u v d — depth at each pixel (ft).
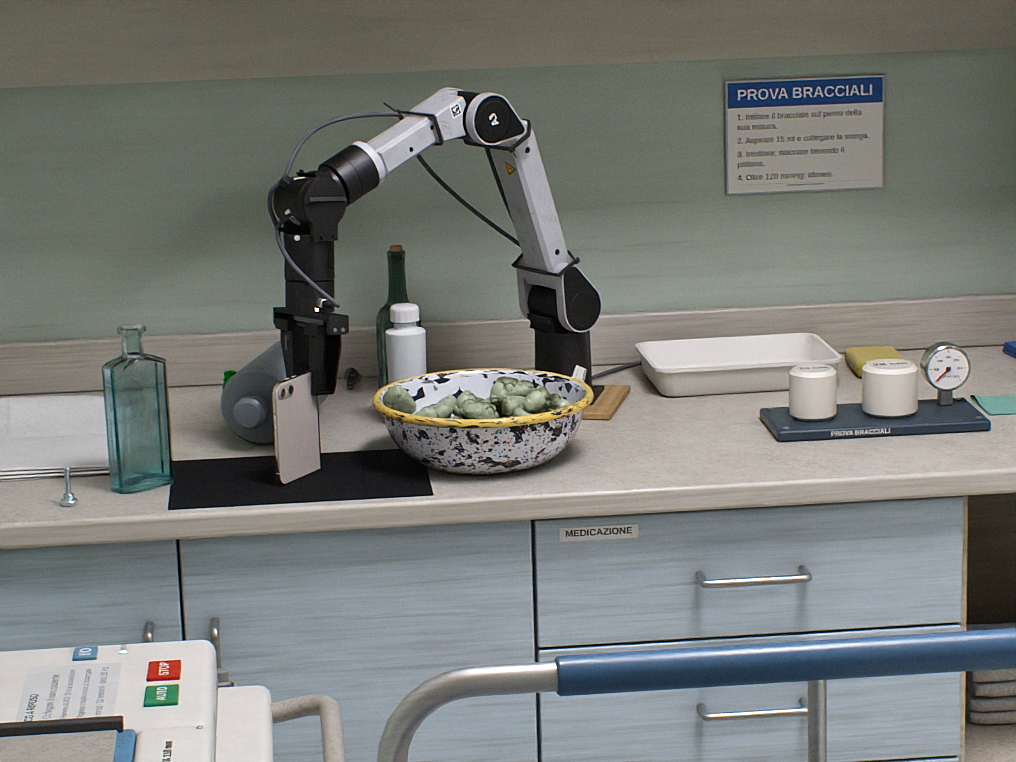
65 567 9.418
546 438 9.631
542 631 9.655
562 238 10.487
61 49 10.925
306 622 9.557
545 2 11.078
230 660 9.562
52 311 11.181
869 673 6.076
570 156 11.244
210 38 10.975
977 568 11.741
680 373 10.761
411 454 9.743
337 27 11.017
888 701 9.857
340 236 11.227
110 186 11.080
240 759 7.539
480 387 10.279
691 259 11.404
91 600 9.457
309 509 9.376
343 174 9.753
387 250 11.262
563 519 9.564
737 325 11.427
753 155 11.305
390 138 9.919
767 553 9.670
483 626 9.628
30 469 9.875
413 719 5.996
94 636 9.490
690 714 9.790
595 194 11.294
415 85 11.107
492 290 11.349
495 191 11.248
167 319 11.238
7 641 9.462
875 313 11.476
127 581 9.454
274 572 9.500
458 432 9.539
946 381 10.319
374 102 11.107
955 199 11.458
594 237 11.338
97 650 7.894
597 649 9.693
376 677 9.633
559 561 9.598
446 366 11.341
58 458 10.010
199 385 11.257
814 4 11.194
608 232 11.339
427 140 9.987
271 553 9.482
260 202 11.159
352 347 11.280
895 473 9.584
